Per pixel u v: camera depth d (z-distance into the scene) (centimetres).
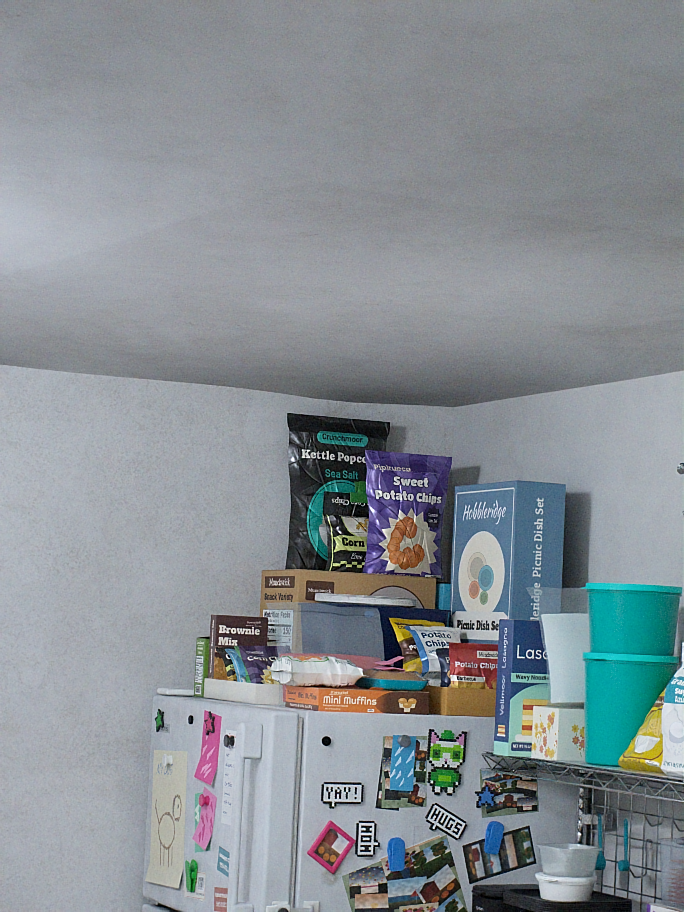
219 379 506.4
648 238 308.4
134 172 280.2
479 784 452.7
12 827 492.1
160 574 510.5
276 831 433.2
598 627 416.7
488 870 452.4
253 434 522.4
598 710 414.3
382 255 331.8
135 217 307.1
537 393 504.8
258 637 494.4
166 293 376.6
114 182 286.2
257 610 520.2
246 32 215.0
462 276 348.3
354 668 446.7
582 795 457.6
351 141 258.1
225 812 452.9
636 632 412.6
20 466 497.9
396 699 446.8
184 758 478.6
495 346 429.7
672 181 269.6
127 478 508.5
